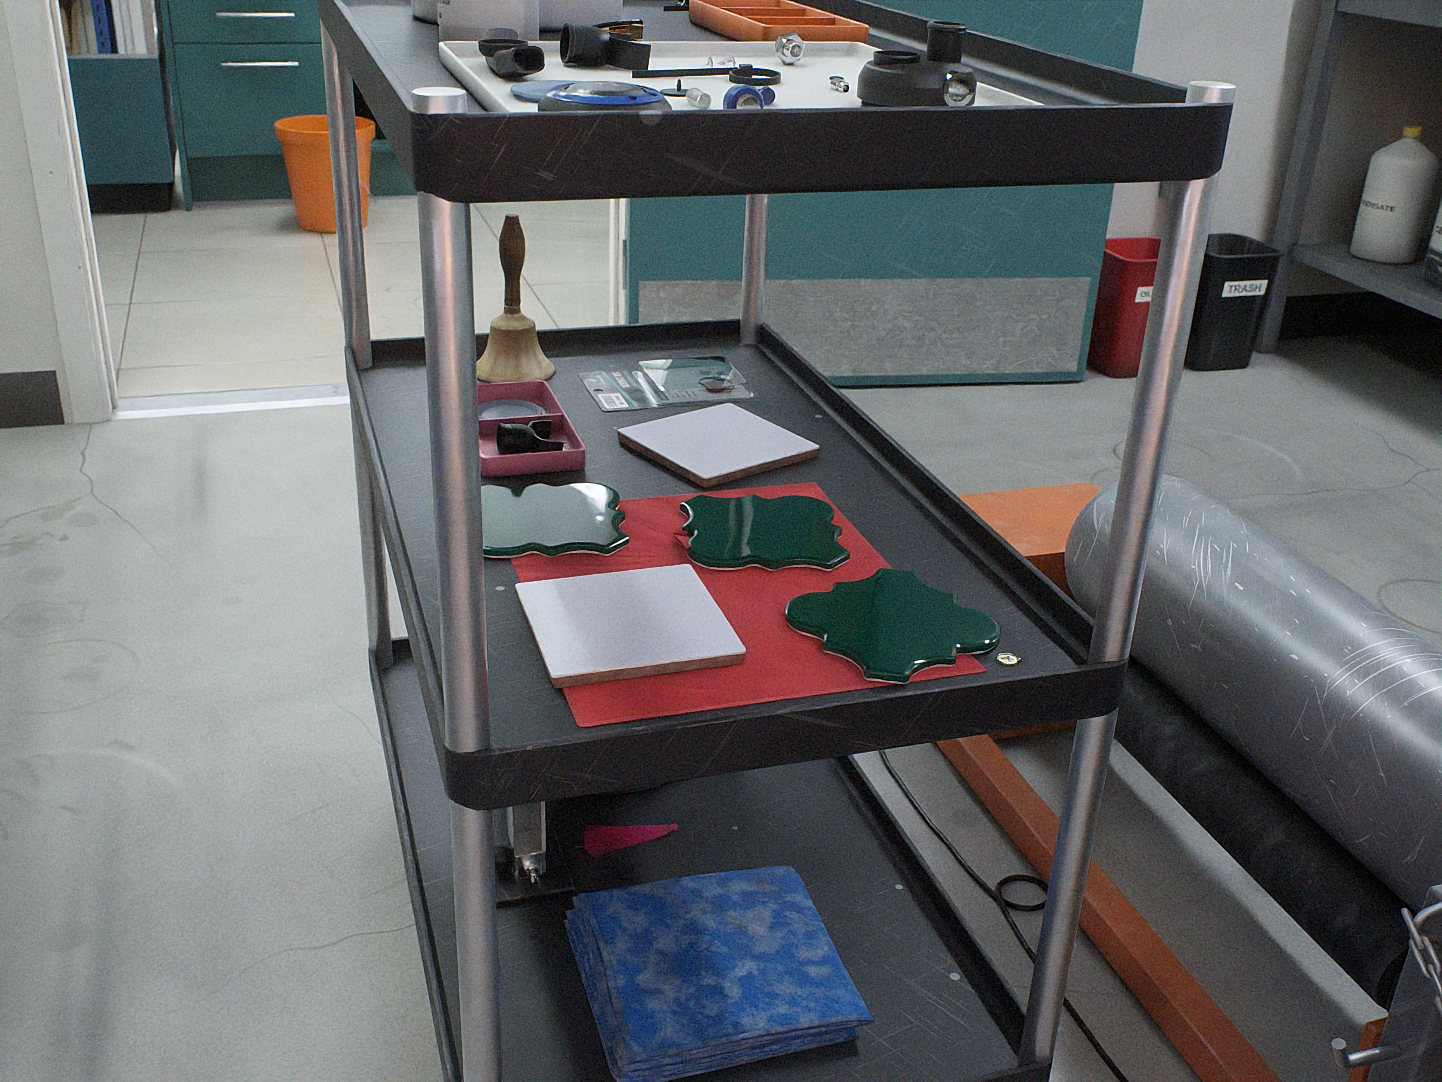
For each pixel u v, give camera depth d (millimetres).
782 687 920
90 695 1793
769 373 1472
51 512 2261
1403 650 1209
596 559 1074
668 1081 1074
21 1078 1244
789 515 1138
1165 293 822
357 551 2179
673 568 1041
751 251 1513
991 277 2860
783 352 1495
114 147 3888
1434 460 2685
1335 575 2230
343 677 1853
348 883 1491
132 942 1400
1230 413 2874
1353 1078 1138
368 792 1633
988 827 1618
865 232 2776
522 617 992
